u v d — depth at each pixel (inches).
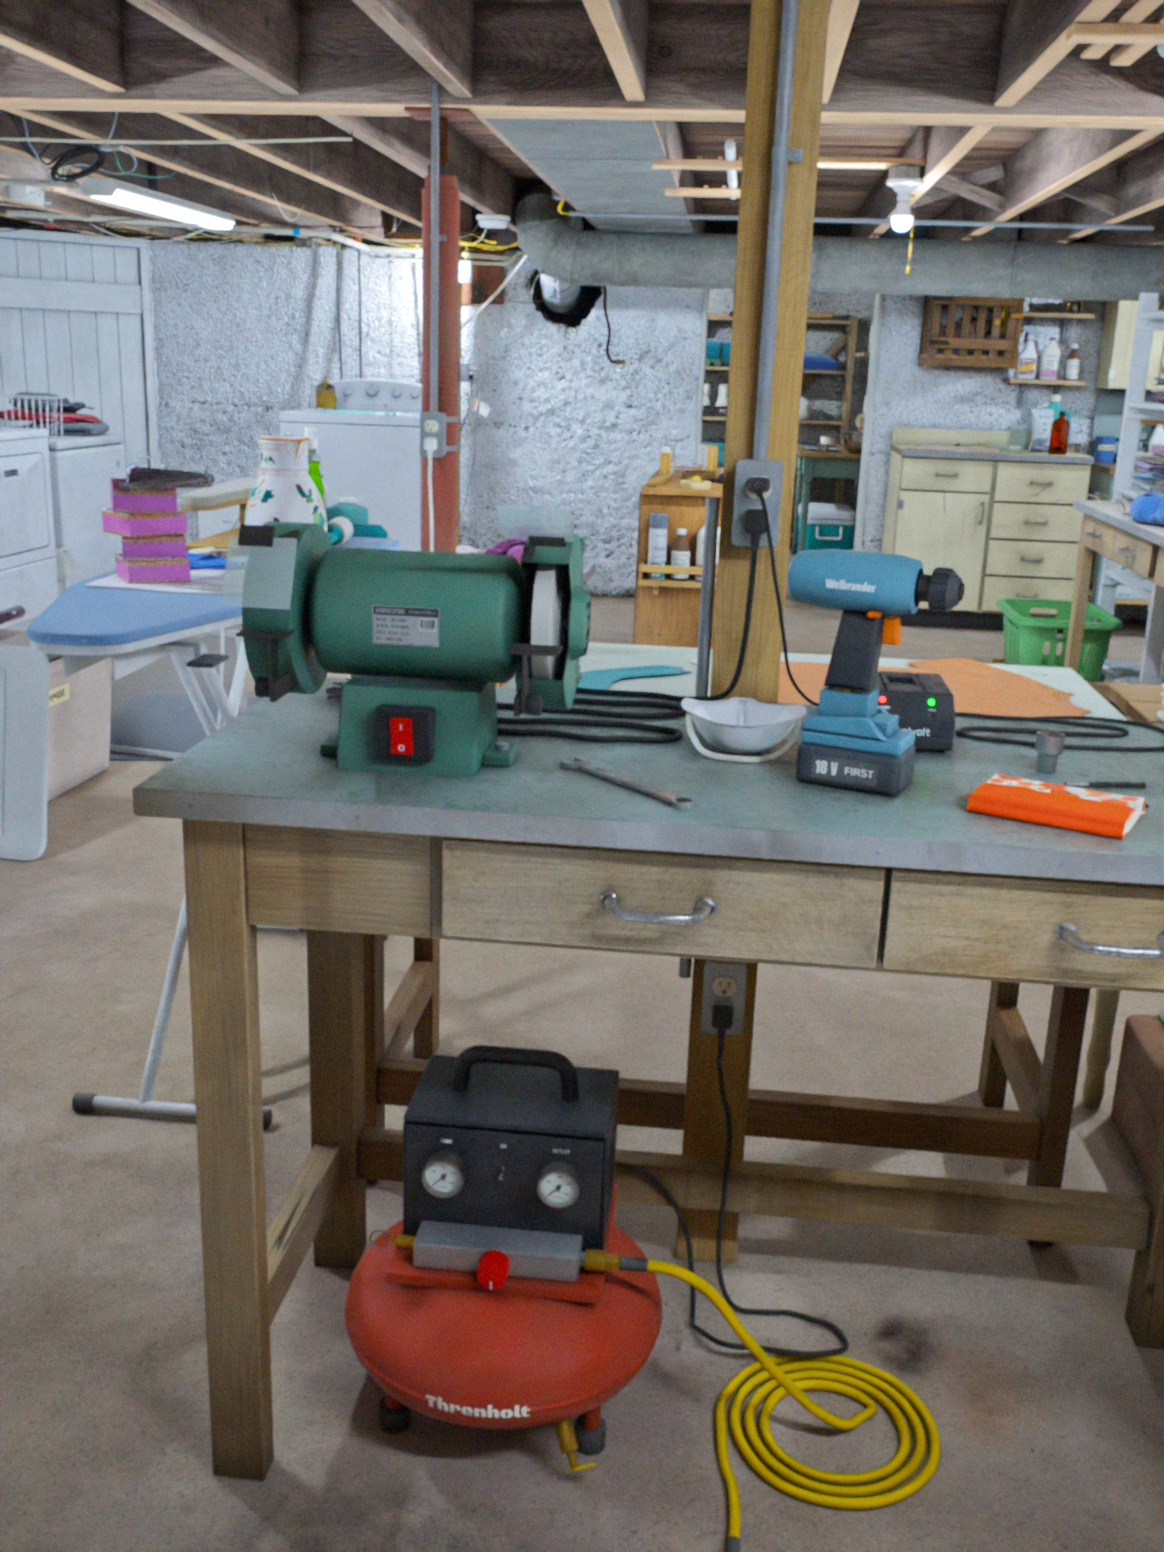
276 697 57.24
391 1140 80.70
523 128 143.92
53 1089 101.04
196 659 86.15
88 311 308.90
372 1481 66.88
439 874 57.37
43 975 119.21
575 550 58.75
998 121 126.82
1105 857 52.49
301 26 128.82
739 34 125.06
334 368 315.72
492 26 127.06
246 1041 60.20
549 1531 64.38
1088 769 63.49
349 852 57.54
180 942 102.35
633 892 55.86
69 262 304.11
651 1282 71.36
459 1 120.66
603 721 67.93
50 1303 78.51
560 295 301.54
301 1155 93.82
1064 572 288.54
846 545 381.10
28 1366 73.62
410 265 307.88
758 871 55.05
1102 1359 76.94
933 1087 105.64
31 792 144.07
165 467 326.12
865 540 313.10
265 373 317.79
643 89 125.10
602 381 310.24
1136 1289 78.41
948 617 296.69
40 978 118.63
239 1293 63.80
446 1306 66.62
